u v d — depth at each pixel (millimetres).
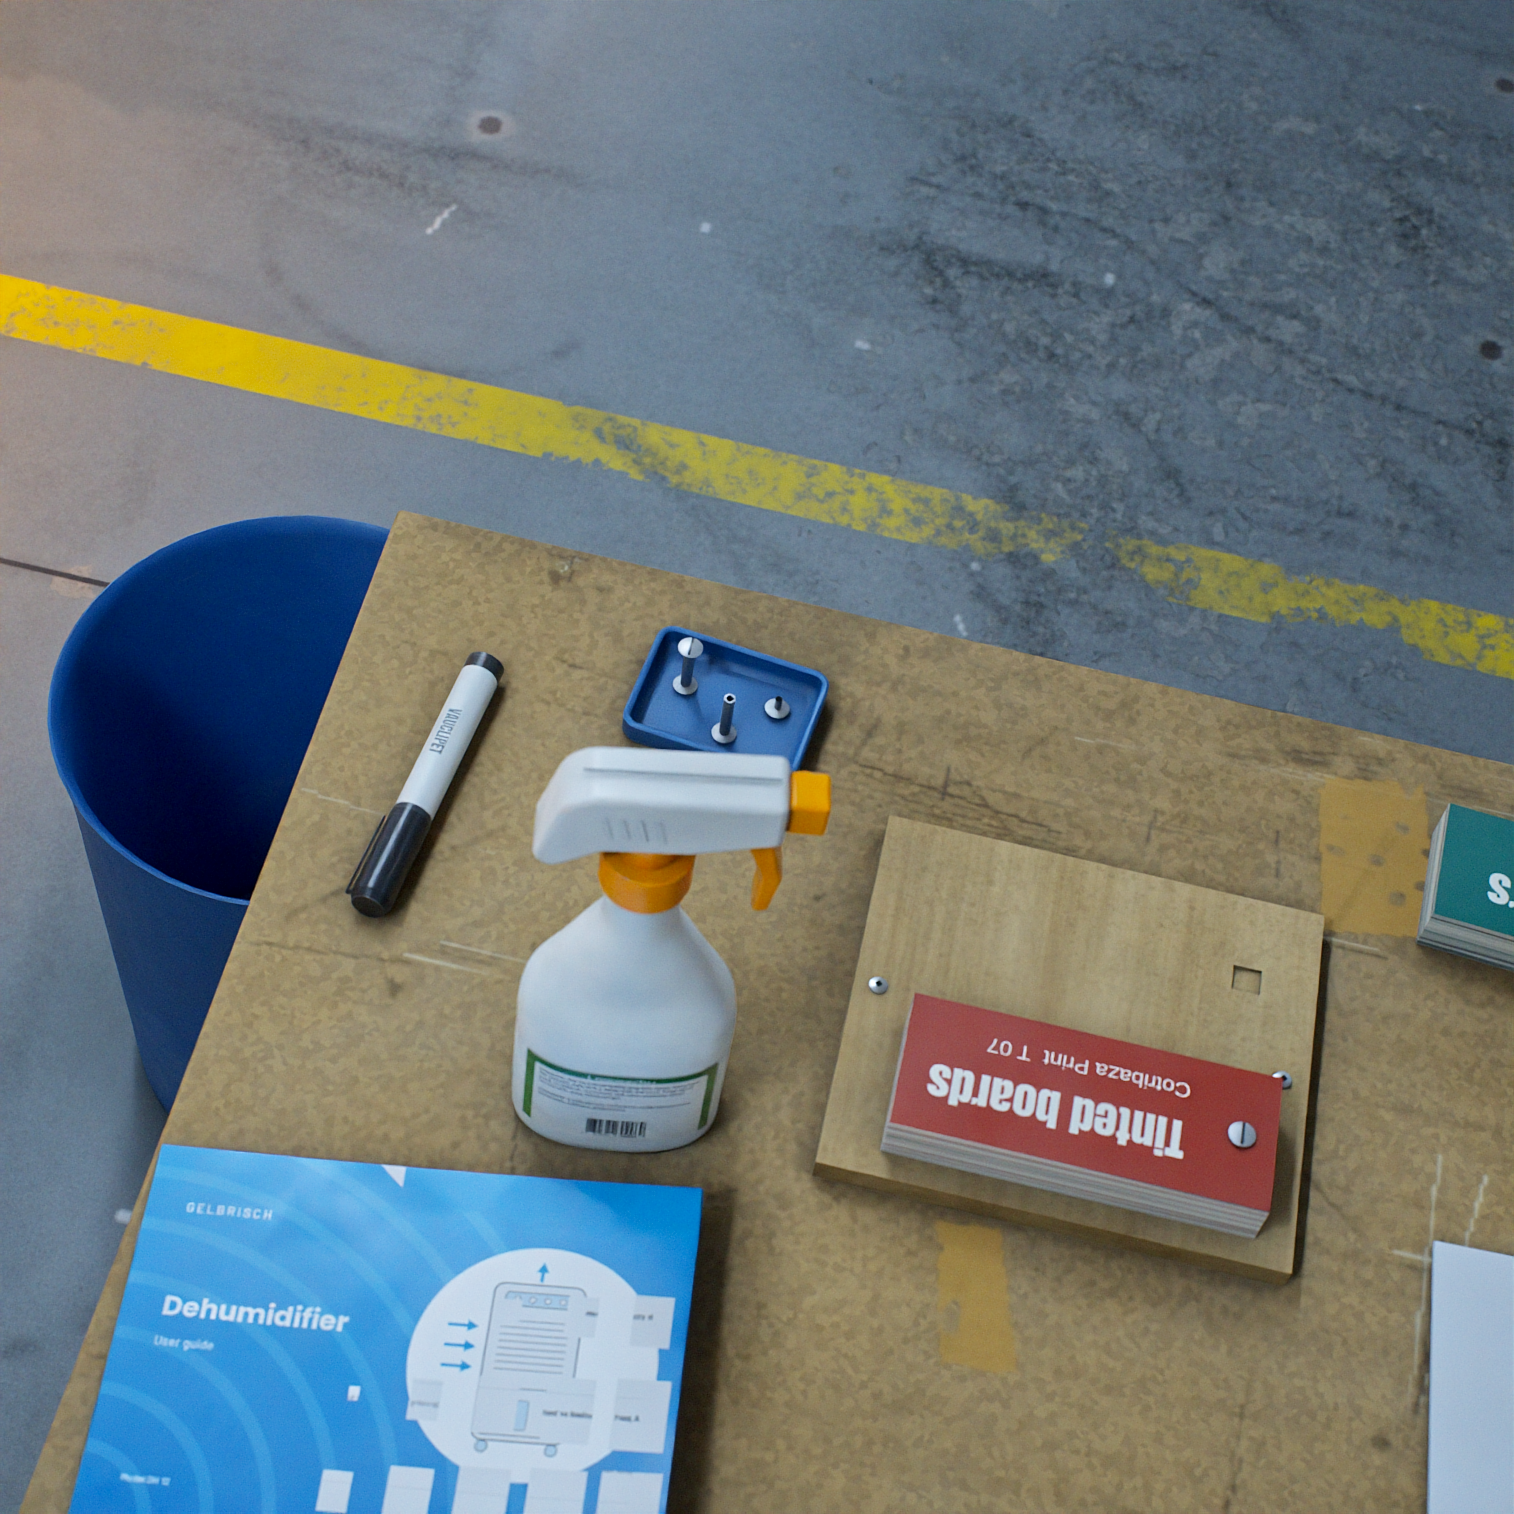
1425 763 1211
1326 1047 1119
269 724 1944
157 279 2465
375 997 1084
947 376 2501
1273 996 1116
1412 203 2710
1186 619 2362
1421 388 2559
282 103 2617
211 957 1691
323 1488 955
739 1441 993
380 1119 1053
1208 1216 1043
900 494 2409
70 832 2113
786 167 2642
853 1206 1053
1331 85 2802
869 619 1224
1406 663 2360
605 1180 1048
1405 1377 1036
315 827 1128
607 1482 951
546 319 2488
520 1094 1040
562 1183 1024
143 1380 978
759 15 2769
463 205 2563
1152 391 2518
